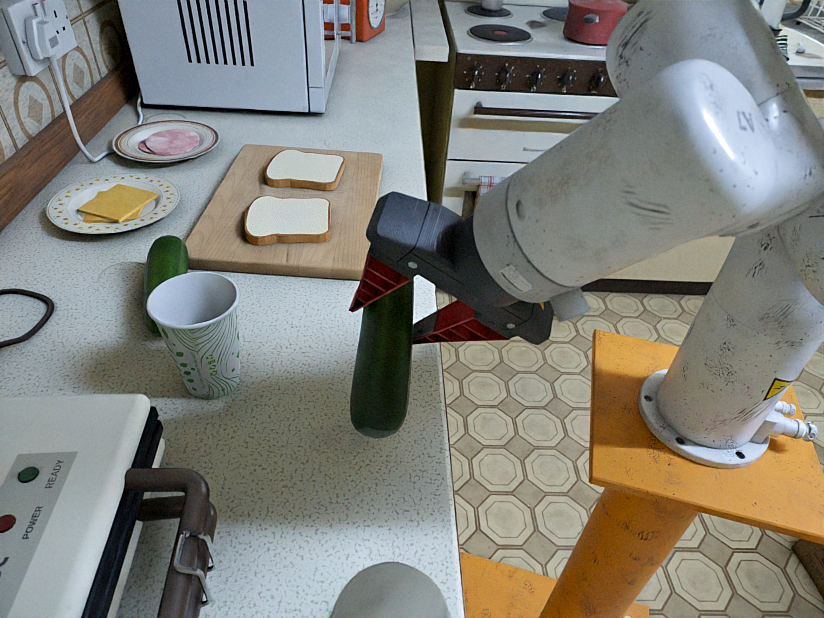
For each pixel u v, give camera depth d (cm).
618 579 73.3
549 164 27.9
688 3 27.4
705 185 22.5
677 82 22.9
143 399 45.2
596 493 153.8
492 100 162.6
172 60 103.2
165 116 107.7
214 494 48.5
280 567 44.1
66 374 57.8
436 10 183.6
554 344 198.2
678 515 62.4
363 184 87.9
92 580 35.4
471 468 157.4
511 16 183.5
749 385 49.3
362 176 89.9
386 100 120.9
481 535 142.6
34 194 82.6
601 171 25.0
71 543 35.8
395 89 126.3
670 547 68.1
